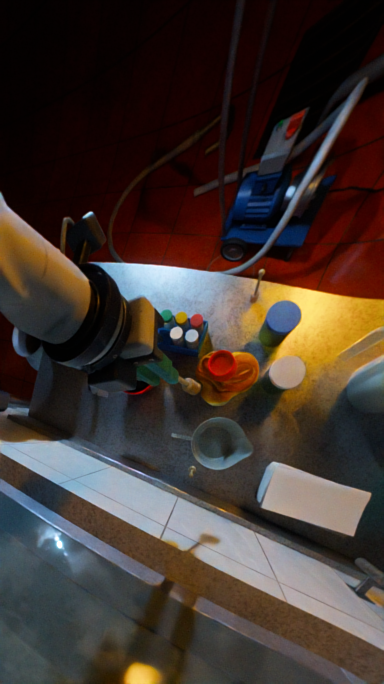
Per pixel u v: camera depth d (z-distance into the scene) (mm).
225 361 451
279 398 490
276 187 791
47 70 1408
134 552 338
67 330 125
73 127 1380
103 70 1250
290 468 454
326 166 729
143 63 1156
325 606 261
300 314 373
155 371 229
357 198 874
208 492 600
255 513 553
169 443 626
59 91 1389
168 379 257
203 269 1209
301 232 879
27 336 1220
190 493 540
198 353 534
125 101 1216
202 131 1053
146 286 579
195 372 559
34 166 1568
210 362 464
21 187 1655
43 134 1489
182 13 1071
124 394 661
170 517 404
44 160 1520
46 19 1370
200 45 1047
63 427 775
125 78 1203
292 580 310
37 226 1650
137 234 1331
